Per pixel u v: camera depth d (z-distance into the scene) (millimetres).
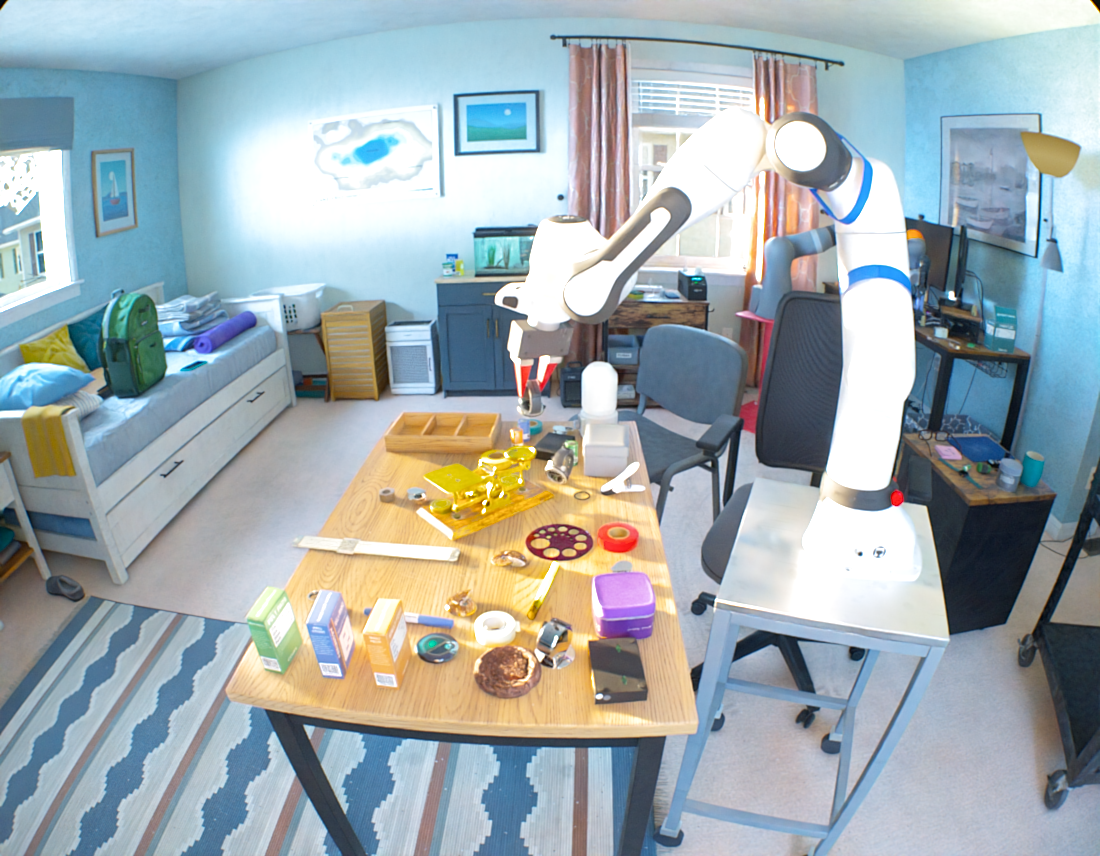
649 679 748
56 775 1106
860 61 3174
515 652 786
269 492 2759
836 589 864
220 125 3488
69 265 2617
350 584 935
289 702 694
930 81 2867
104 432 2025
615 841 1189
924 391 3391
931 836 1038
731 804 1264
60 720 1302
